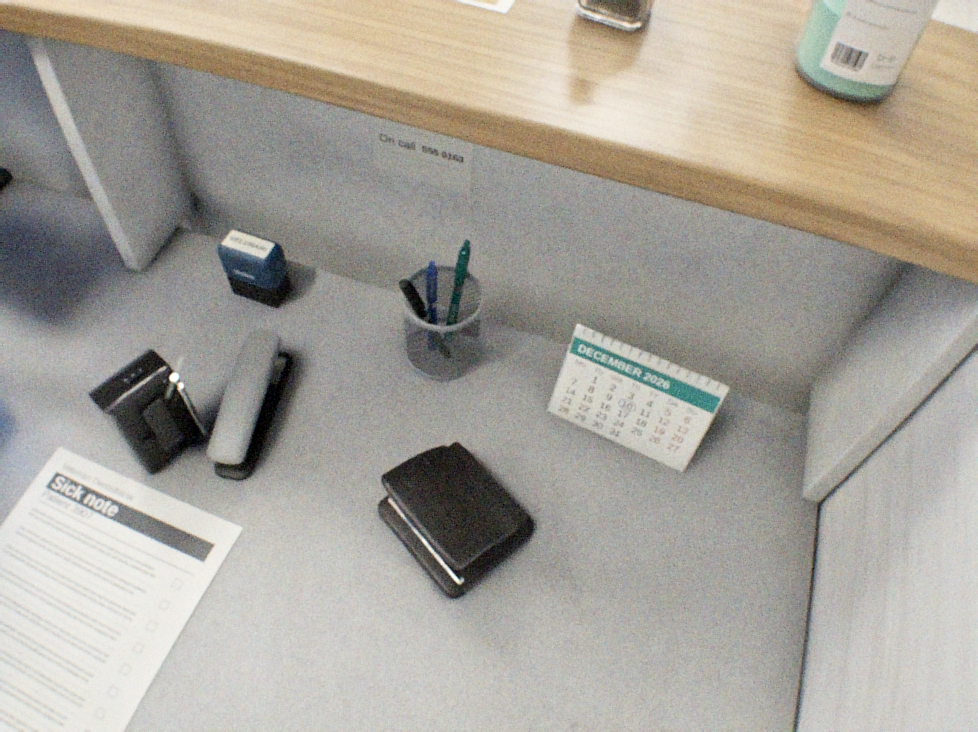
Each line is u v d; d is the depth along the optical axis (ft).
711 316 2.517
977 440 1.549
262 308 2.689
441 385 2.544
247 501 2.266
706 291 2.432
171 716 1.906
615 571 2.206
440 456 2.199
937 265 1.472
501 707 1.976
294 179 2.658
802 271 2.237
